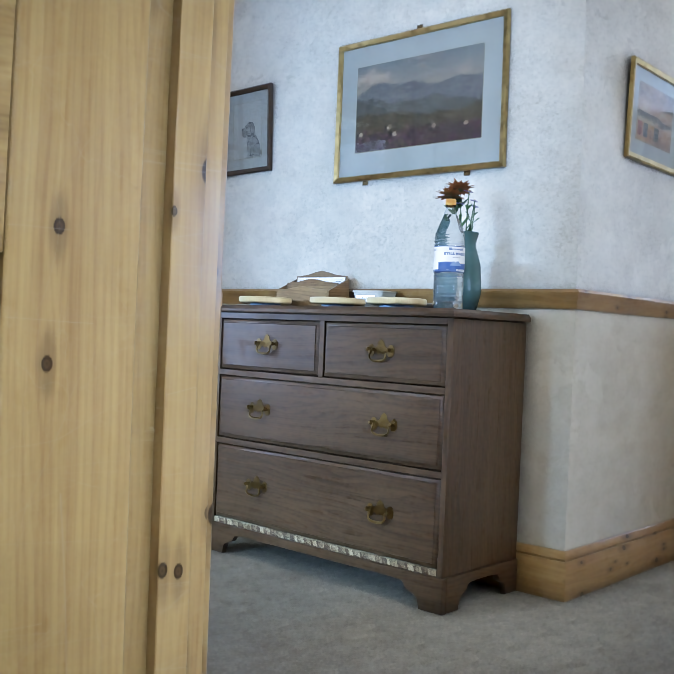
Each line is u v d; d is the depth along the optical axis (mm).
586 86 2760
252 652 2195
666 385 3251
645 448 3141
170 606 731
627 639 2396
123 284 643
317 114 3481
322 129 3462
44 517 606
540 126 2843
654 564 3193
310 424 2906
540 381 2821
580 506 2813
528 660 2213
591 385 2837
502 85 2924
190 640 763
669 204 3225
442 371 2578
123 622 651
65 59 605
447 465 2558
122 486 648
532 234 2853
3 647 587
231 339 3165
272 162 3638
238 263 3756
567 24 2788
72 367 617
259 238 3677
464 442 2613
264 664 2118
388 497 2690
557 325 2787
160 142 725
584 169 2764
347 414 2804
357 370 2782
